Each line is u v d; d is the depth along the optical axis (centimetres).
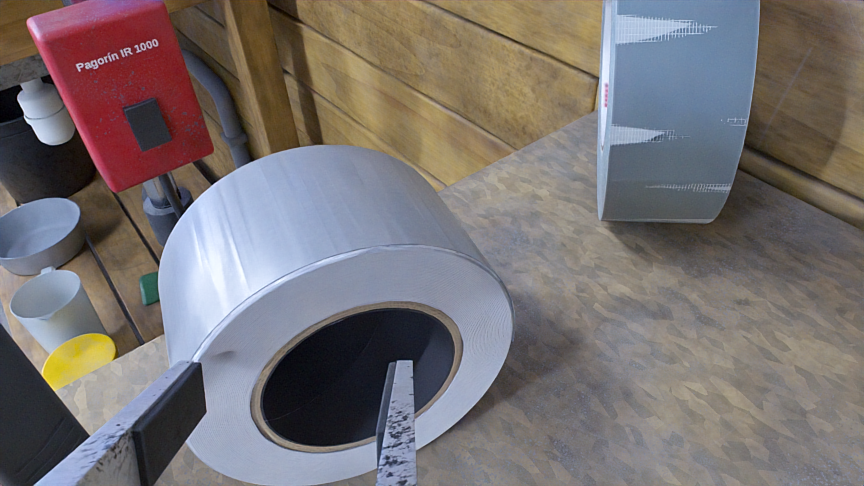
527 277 29.1
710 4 21.2
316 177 18.0
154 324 118.0
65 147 143.9
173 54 41.5
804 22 29.3
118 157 42.7
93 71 38.8
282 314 15.8
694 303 27.4
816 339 25.6
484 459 22.4
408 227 16.9
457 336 19.5
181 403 13.9
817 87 30.3
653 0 21.5
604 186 26.0
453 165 62.0
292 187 17.6
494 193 34.0
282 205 17.0
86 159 151.9
